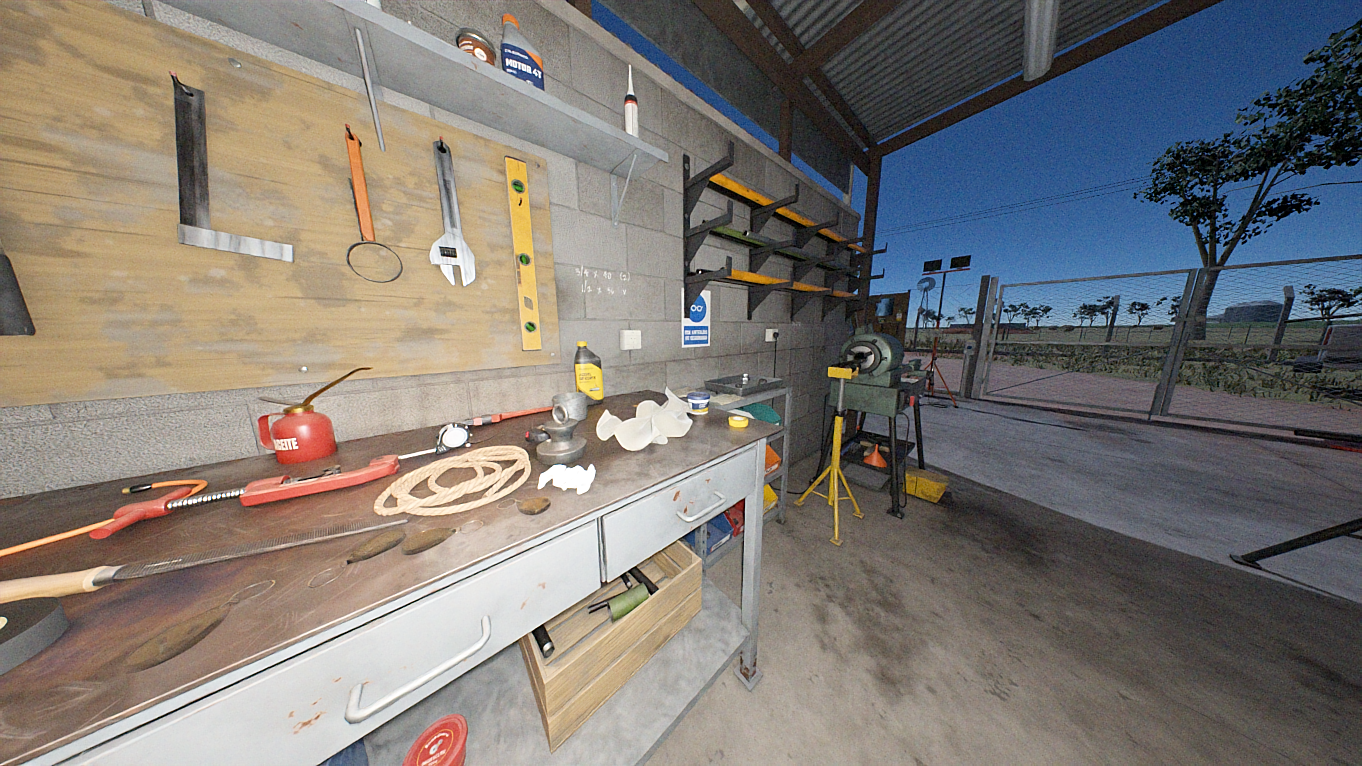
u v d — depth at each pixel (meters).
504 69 0.768
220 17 0.549
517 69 0.774
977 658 0.987
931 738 0.795
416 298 0.778
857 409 1.835
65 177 0.482
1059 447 2.704
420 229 0.768
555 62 0.944
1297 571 1.322
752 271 1.721
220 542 0.378
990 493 1.966
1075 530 1.601
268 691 0.273
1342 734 0.796
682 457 0.618
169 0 0.521
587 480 0.518
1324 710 0.845
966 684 0.915
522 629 0.424
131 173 0.516
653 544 0.575
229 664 0.238
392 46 0.608
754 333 1.839
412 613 0.337
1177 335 3.248
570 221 1.032
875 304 5.428
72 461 0.521
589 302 1.110
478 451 0.623
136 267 0.529
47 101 0.467
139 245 0.528
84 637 0.261
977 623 1.103
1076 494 1.945
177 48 0.530
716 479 0.683
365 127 0.686
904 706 0.863
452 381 0.868
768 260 1.844
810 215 2.122
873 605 1.179
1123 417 3.574
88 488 0.515
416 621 0.341
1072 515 1.729
